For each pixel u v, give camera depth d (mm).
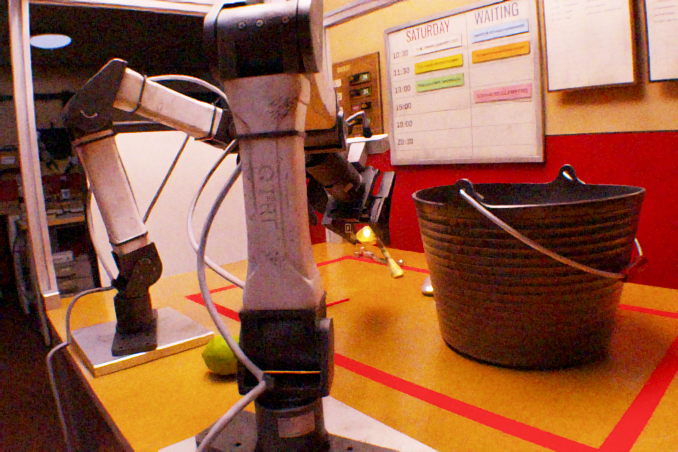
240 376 402
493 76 1273
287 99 369
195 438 442
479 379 579
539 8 1147
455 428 477
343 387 588
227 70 369
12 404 2221
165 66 5490
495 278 563
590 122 1102
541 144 1195
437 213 603
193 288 1105
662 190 995
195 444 448
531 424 468
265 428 393
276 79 368
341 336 758
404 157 1566
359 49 1659
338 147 654
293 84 367
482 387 558
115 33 3875
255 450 420
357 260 1289
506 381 566
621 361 578
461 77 1348
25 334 3288
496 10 1228
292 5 362
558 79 1110
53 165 4783
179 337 746
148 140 1613
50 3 976
